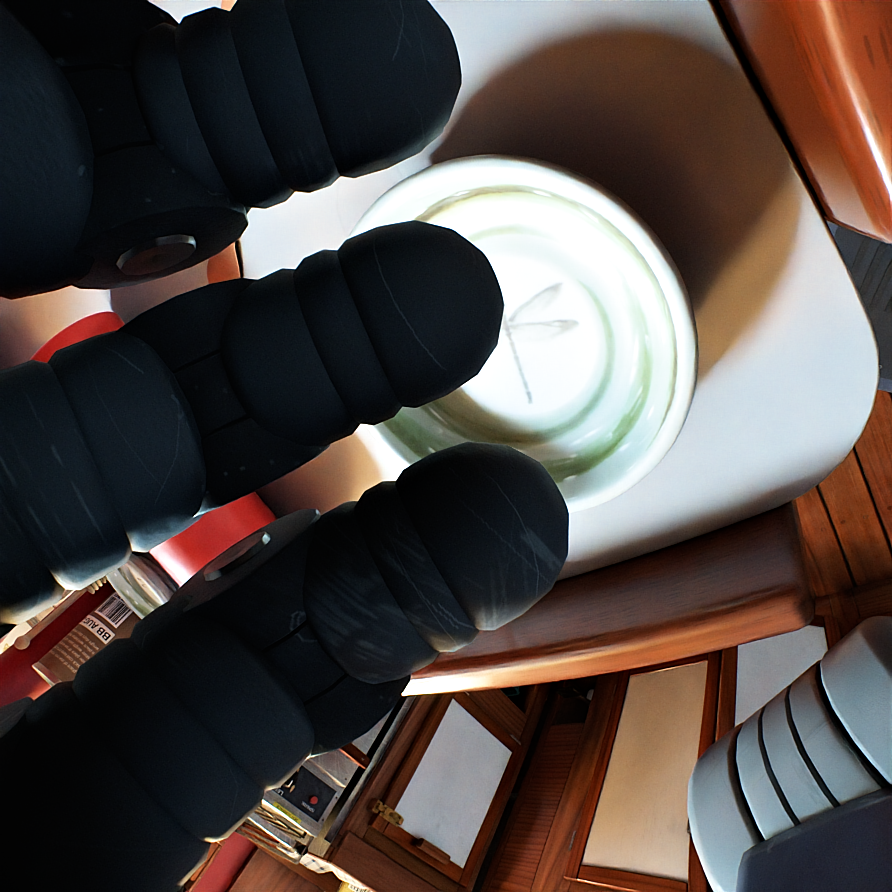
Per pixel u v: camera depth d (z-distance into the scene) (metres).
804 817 0.101
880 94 0.059
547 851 1.044
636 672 1.371
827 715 0.109
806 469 0.125
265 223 0.155
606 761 1.164
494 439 0.152
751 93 0.087
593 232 0.106
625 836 0.945
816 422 0.117
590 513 0.165
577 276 0.118
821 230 0.094
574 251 0.114
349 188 0.138
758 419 0.125
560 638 0.160
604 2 0.088
